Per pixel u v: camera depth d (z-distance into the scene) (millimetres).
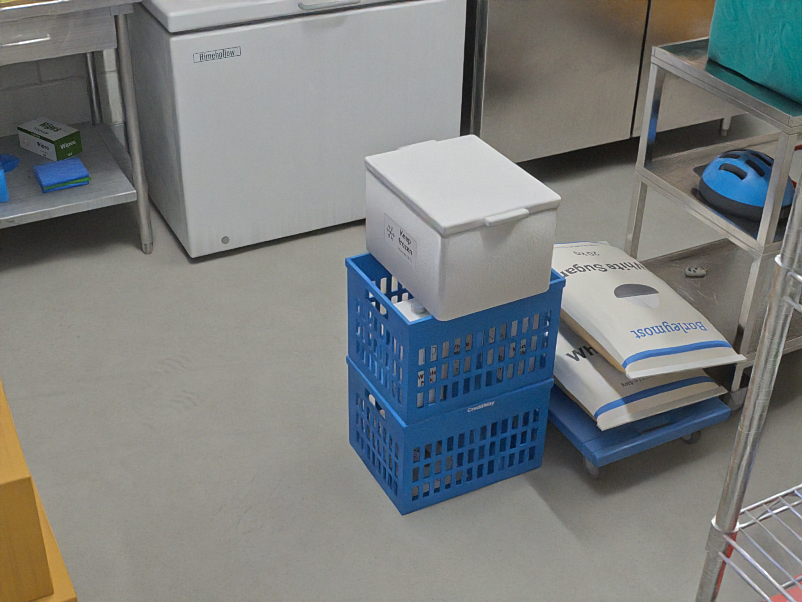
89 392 2977
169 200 3597
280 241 3691
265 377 3049
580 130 3941
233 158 3407
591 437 2636
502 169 2380
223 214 3492
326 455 2777
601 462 2590
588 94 3873
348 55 3413
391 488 2623
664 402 2658
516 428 2634
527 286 2362
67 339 3186
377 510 2613
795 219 1036
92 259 3572
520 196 2274
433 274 2257
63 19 3068
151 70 3397
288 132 3452
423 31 3496
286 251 3636
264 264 3563
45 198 3395
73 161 3538
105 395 2967
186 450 2783
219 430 2852
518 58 3650
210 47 3185
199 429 2854
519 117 3780
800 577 1204
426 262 2272
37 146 3640
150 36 3307
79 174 3459
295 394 2987
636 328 2592
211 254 3611
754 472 2747
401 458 2506
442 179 2334
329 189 3635
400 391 2489
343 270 3539
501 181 2331
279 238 3708
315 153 3538
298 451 2788
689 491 2685
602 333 2586
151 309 3328
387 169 2370
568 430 2667
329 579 2425
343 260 3593
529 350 2516
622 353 2528
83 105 3911
